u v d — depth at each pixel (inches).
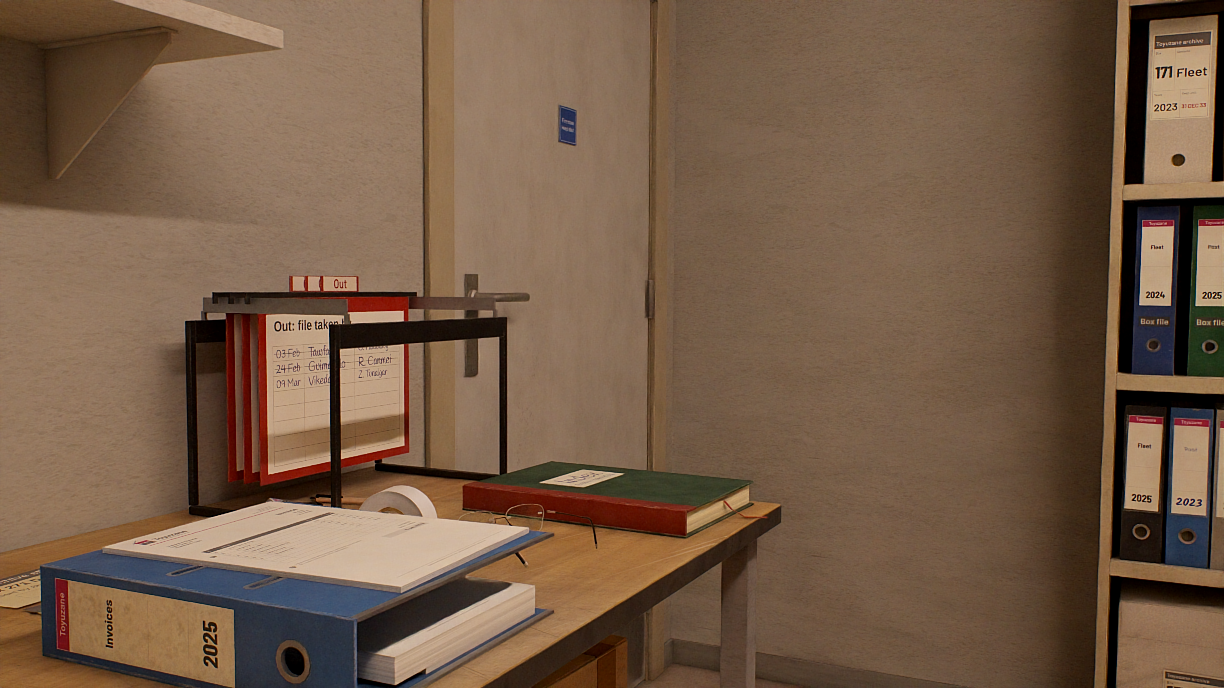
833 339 108.40
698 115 113.61
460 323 59.17
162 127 54.72
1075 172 97.57
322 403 58.33
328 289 58.46
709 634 116.24
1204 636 83.00
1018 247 100.09
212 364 58.20
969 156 101.60
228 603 30.32
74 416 50.70
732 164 112.20
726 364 113.70
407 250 73.43
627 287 105.40
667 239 113.98
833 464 109.09
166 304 55.31
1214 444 82.74
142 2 42.01
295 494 60.25
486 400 83.04
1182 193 81.40
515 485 56.20
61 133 48.40
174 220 55.59
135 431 53.84
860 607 108.63
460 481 64.52
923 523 105.36
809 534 110.62
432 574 32.45
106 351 52.17
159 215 54.73
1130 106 94.65
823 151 107.83
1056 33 97.66
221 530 37.79
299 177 63.76
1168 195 81.82
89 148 50.96
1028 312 100.00
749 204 111.61
